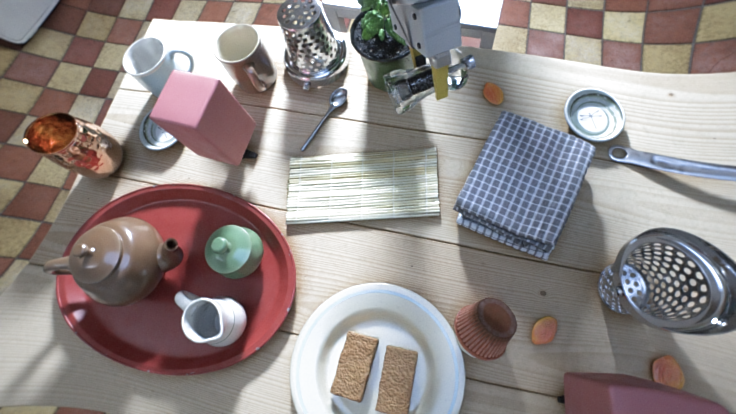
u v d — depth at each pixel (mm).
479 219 535
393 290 541
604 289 529
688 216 545
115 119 718
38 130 599
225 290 590
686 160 549
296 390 516
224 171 654
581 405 393
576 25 1568
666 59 1474
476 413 502
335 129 654
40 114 1749
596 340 511
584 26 1562
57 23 1903
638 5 1562
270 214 621
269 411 532
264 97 690
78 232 631
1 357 601
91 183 681
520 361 515
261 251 566
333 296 547
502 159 534
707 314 421
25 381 585
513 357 518
